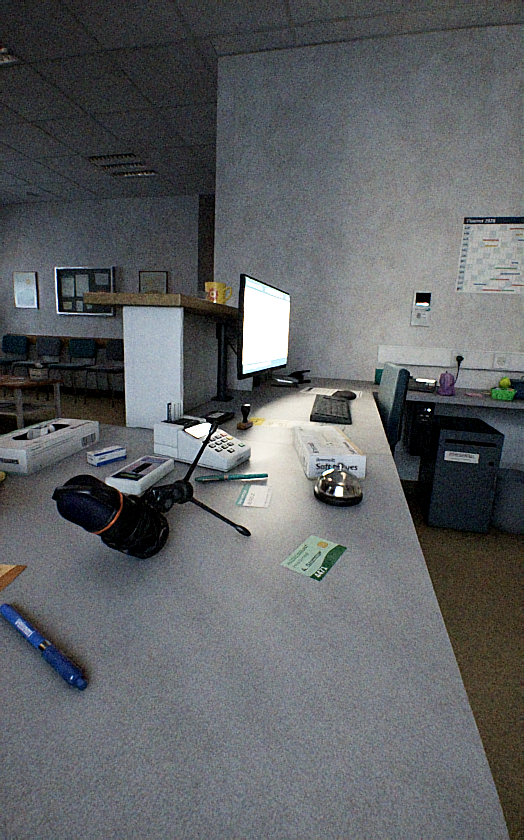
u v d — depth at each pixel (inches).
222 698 11.00
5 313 221.50
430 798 8.74
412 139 83.65
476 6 72.17
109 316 205.82
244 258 97.11
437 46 79.43
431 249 86.78
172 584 15.92
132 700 10.80
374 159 86.13
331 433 34.41
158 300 36.84
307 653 12.73
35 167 158.16
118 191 183.19
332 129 87.00
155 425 31.21
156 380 39.30
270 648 12.87
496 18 74.63
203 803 8.48
